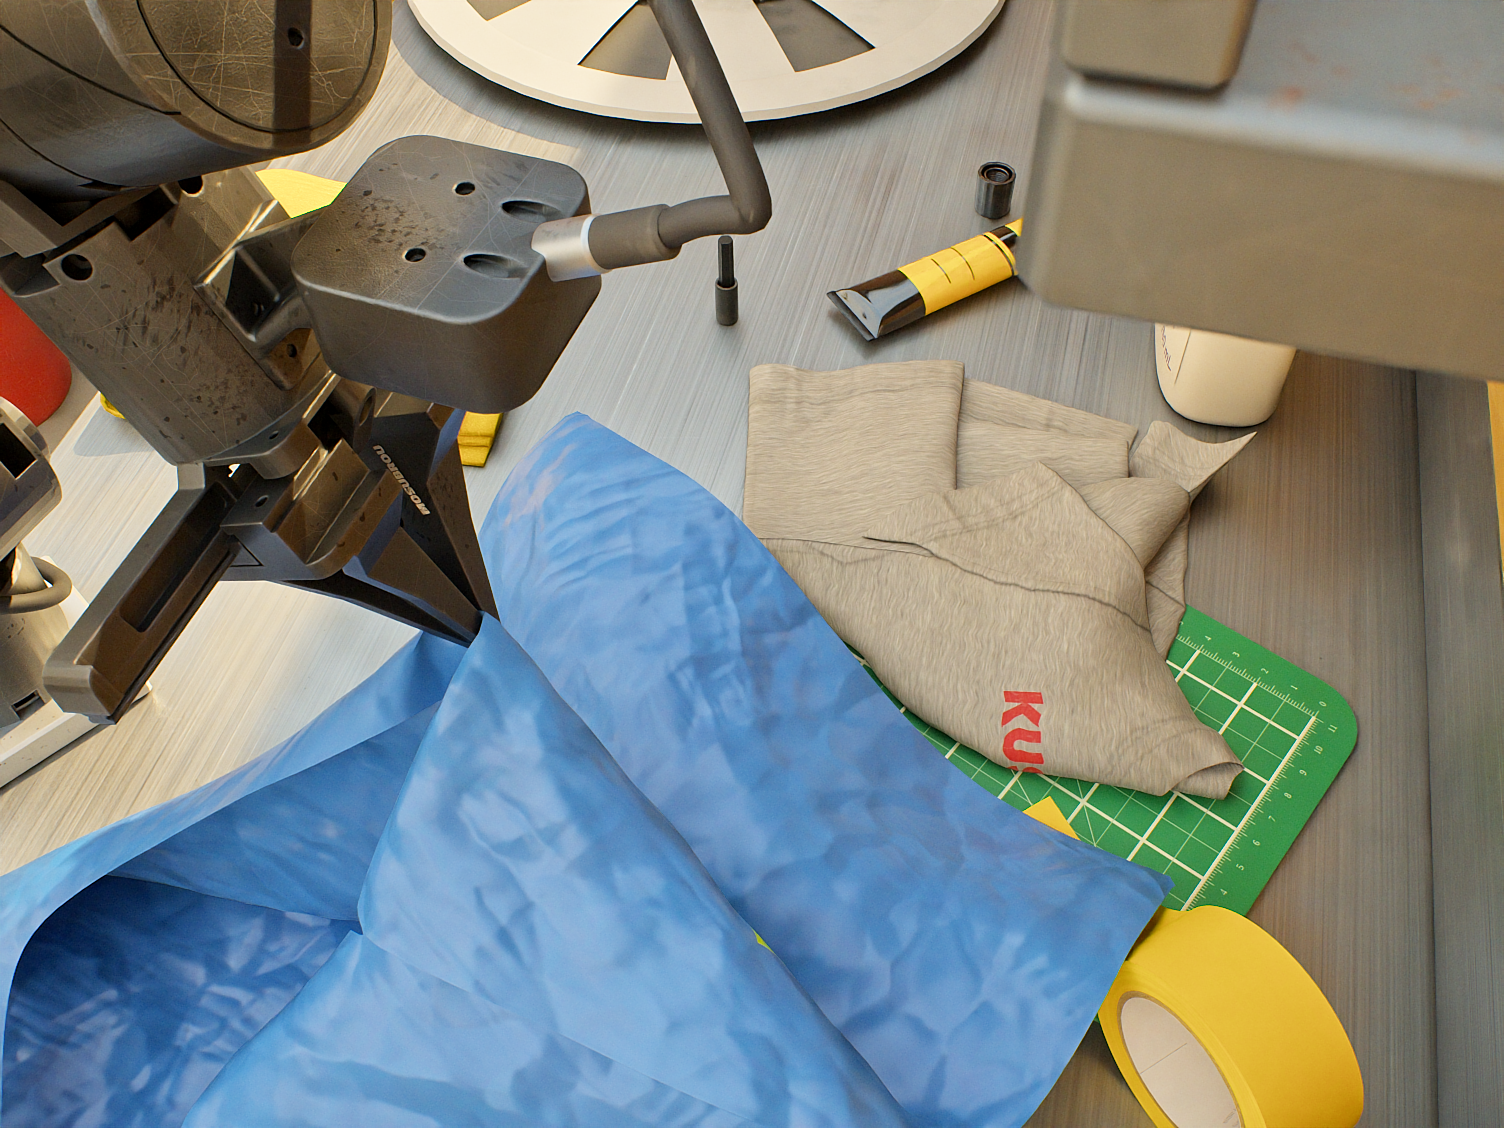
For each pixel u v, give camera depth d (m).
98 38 0.221
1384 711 0.579
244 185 0.310
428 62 0.861
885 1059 0.442
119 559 0.627
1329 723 0.572
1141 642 0.573
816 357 0.704
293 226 0.293
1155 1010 0.476
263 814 0.468
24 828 0.547
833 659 0.533
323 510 0.329
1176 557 0.623
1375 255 0.066
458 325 0.264
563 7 0.858
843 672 0.532
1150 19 0.060
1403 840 0.544
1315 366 0.701
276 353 0.313
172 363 0.307
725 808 0.467
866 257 0.750
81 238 0.290
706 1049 0.387
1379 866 0.537
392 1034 0.396
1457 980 0.486
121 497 0.649
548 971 0.390
